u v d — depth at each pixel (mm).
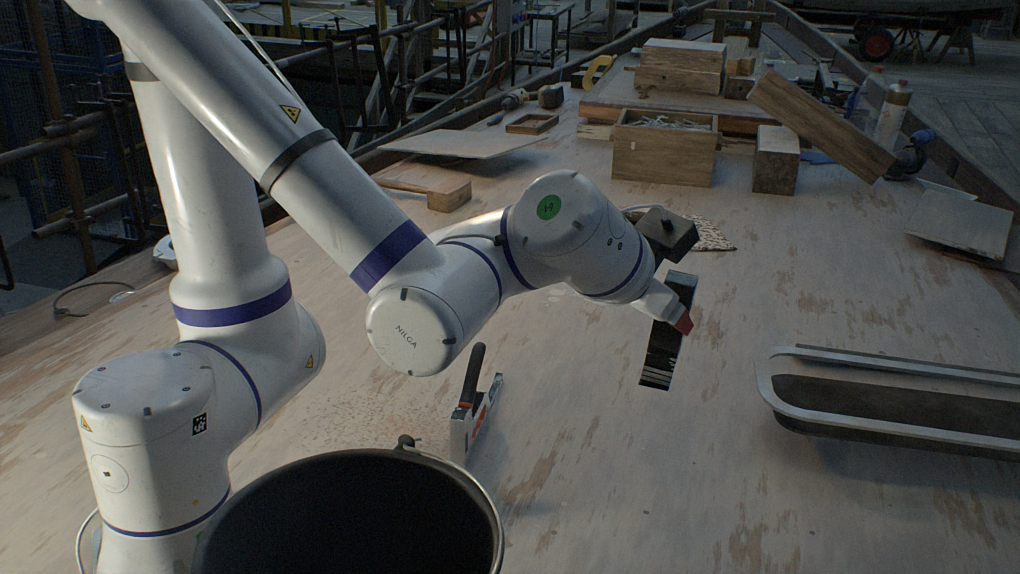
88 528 1212
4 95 9709
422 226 2256
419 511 968
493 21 7407
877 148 2607
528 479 1331
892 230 2323
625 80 3275
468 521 919
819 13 12684
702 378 1607
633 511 1269
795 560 1186
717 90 3056
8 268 3491
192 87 822
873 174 2644
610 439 1429
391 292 813
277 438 1411
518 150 2888
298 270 2004
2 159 3418
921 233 2194
